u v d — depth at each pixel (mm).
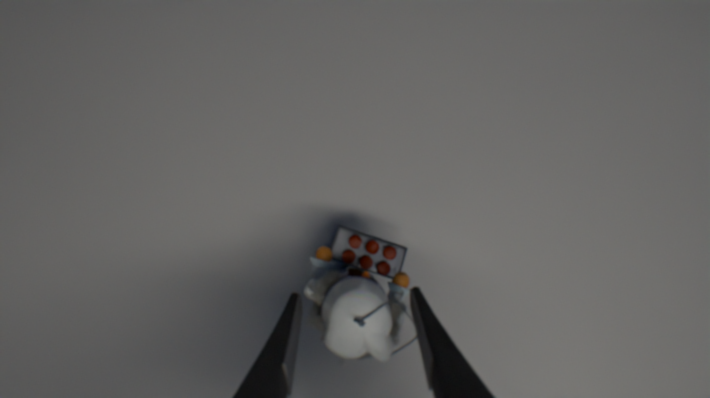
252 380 126
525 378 268
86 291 272
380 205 281
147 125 287
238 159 284
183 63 293
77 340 268
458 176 284
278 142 286
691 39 299
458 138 288
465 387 117
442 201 282
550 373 268
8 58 292
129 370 266
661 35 299
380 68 294
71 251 275
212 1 299
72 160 283
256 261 276
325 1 300
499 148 287
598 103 292
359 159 285
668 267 278
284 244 277
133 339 268
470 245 278
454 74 294
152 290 273
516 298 274
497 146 287
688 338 272
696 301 275
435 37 297
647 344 271
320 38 296
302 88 291
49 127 286
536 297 274
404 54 295
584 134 289
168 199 280
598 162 287
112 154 284
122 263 275
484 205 282
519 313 273
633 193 284
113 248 276
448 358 130
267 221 279
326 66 294
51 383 264
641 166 286
